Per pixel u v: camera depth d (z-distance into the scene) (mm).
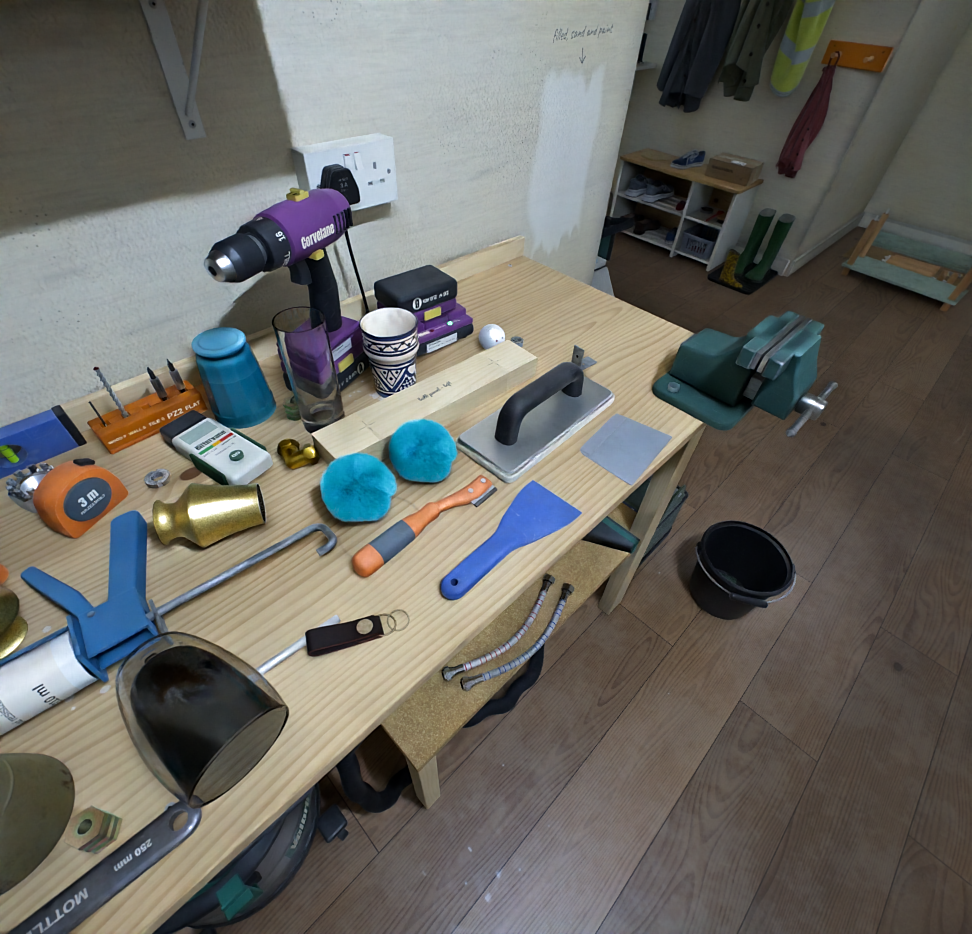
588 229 1275
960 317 2701
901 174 3317
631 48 1035
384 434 622
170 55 539
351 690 441
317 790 998
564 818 1056
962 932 959
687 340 757
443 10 723
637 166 3121
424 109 784
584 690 1242
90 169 547
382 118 745
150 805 376
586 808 1071
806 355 640
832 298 2788
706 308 2641
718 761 1145
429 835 1026
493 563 523
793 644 1352
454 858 1002
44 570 508
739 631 1371
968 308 2779
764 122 2670
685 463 986
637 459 657
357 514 543
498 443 645
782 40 2392
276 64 615
